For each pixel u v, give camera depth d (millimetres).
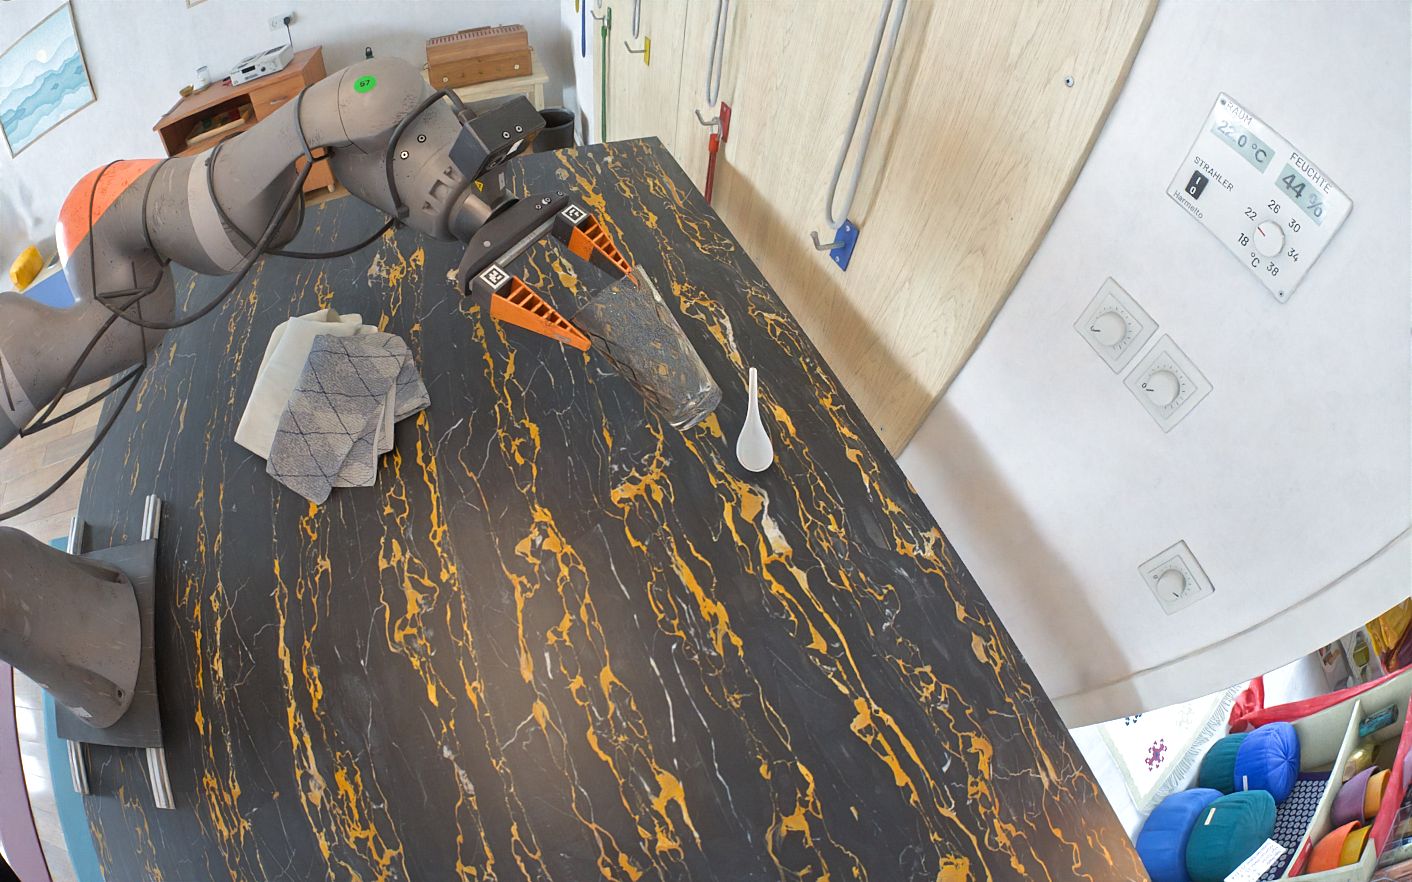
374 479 544
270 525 472
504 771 366
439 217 401
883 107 699
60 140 1240
